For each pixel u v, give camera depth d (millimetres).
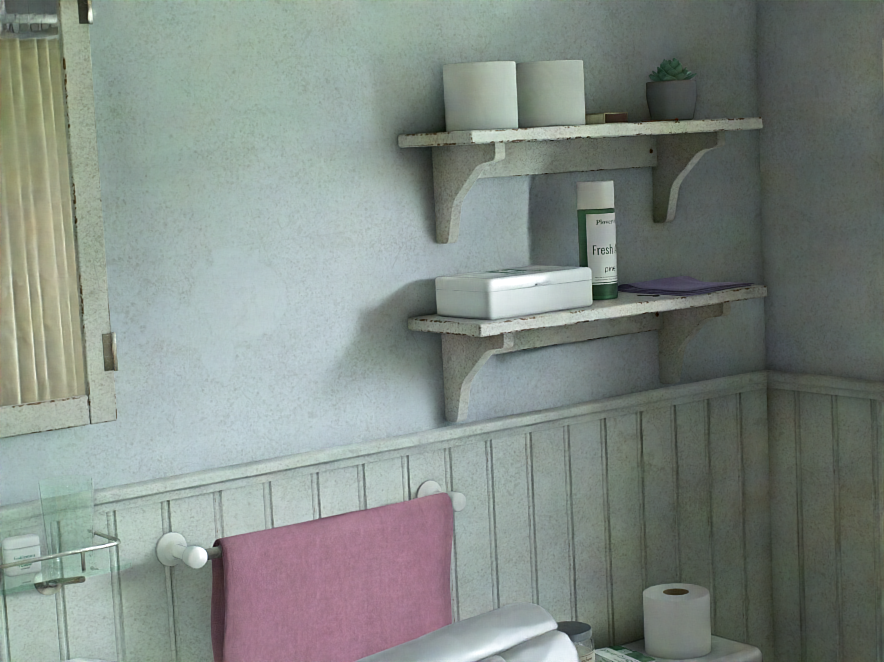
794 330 3043
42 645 2257
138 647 2344
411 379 2617
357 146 2530
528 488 2761
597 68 2813
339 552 2424
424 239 2616
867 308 2908
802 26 2954
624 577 2904
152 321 2340
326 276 2510
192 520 2384
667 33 2905
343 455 2511
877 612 2948
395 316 2591
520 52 2710
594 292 2707
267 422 2463
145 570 2344
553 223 2774
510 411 2742
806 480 3045
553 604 2809
